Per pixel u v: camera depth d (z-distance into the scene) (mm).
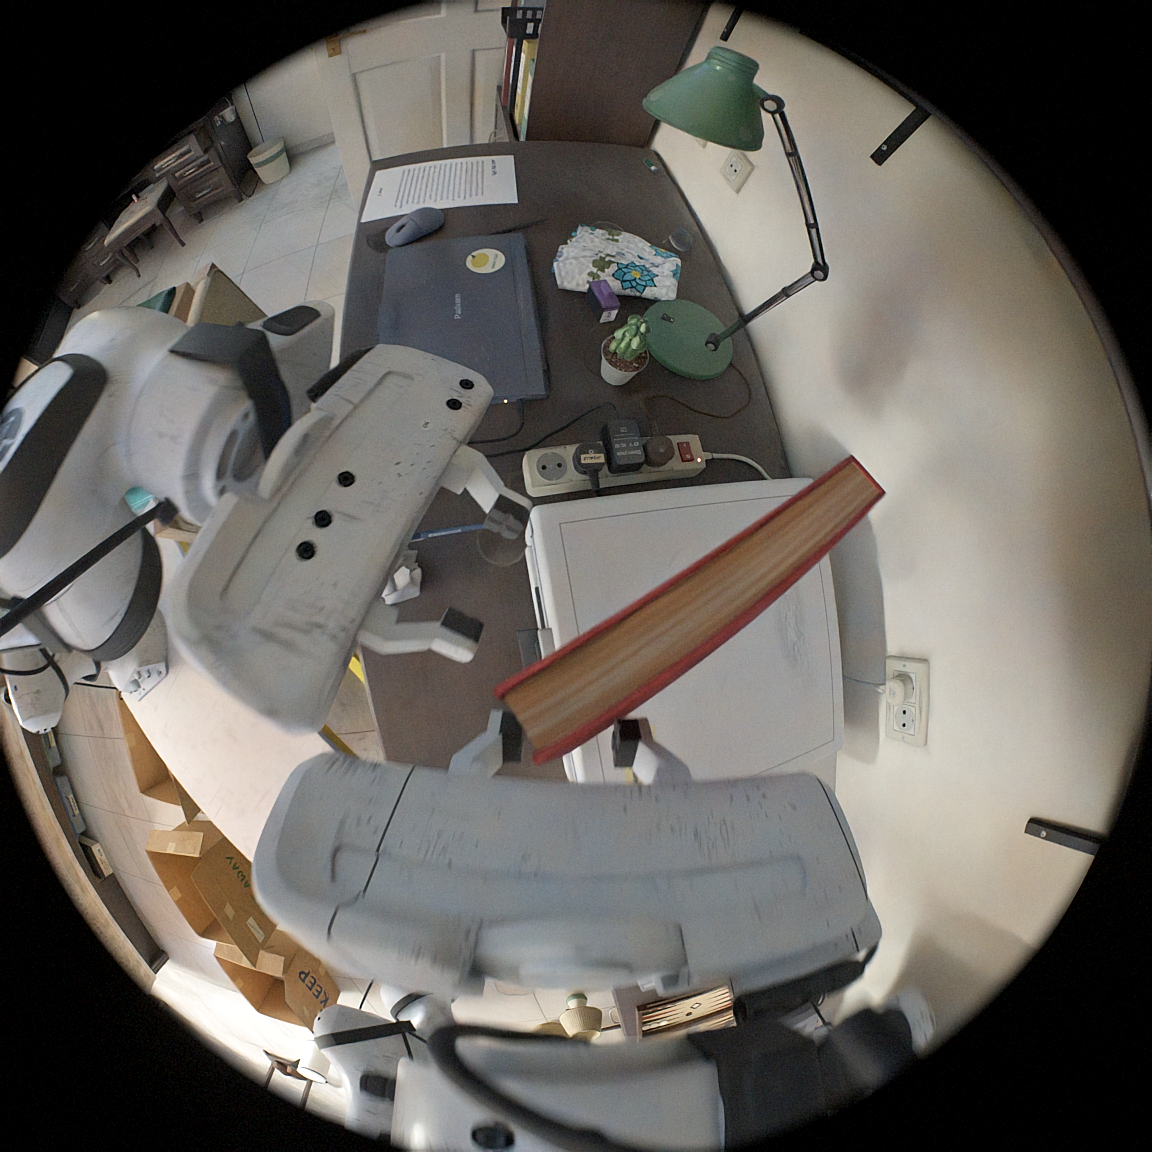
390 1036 253
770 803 123
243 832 532
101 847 808
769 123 318
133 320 93
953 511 330
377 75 508
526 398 530
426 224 501
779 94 255
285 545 137
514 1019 1145
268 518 137
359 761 127
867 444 444
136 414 98
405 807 113
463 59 557
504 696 138
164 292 778
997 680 279
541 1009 1171
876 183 239
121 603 135
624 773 376
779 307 524
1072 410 144
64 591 86
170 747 514
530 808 121
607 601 382
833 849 101
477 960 77
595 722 131
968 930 217
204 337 110
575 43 305
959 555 330
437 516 515
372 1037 237
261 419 144
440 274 506
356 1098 136
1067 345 122
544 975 77
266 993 823
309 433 145
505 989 1158
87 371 70
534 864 101
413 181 530
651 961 79
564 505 382
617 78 413
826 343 459
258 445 167
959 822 303
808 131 270
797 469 604
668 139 571
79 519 86
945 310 253
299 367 170
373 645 160
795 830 111
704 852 107
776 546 155
